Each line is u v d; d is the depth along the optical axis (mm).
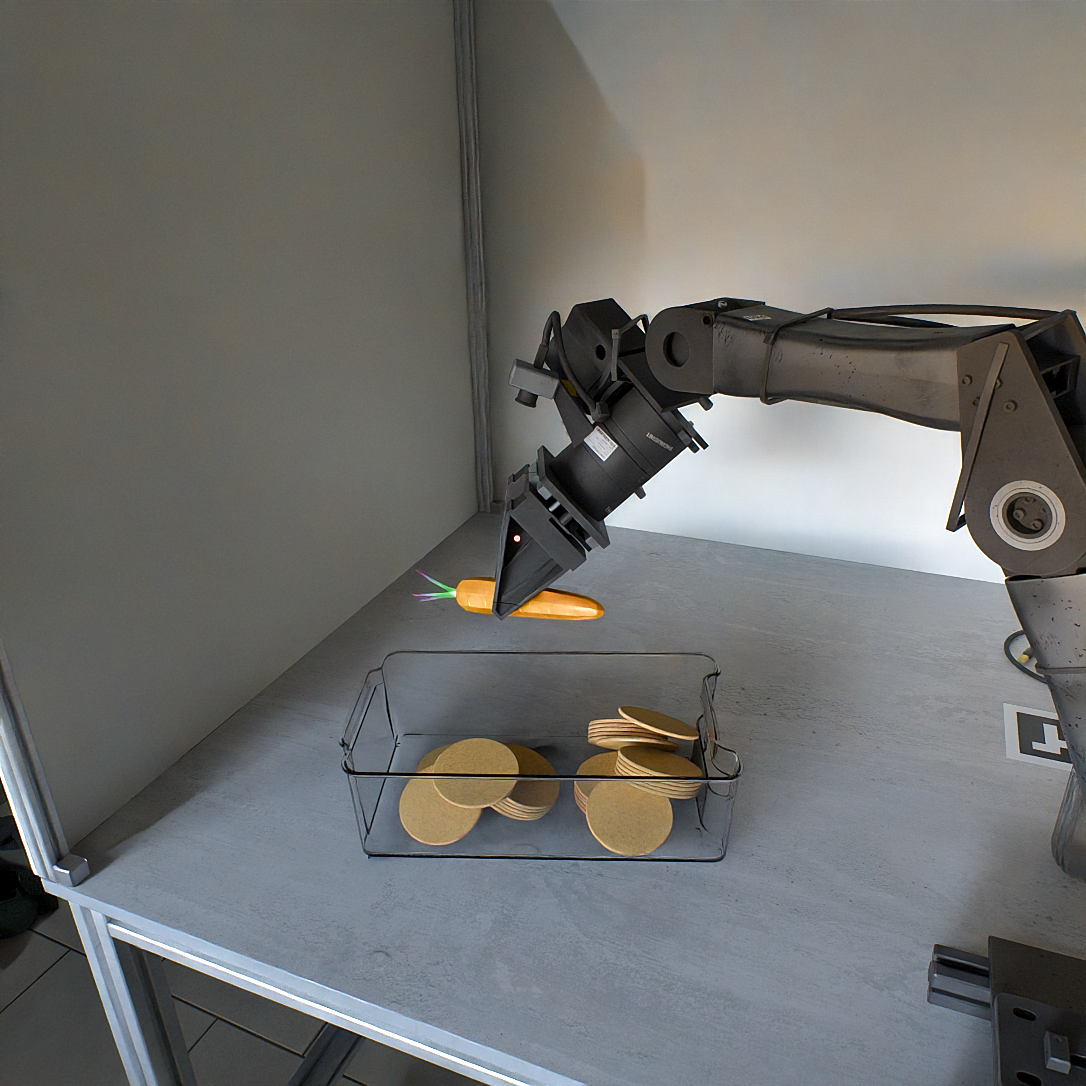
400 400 1180
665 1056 598
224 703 940
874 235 1097
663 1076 586
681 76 1106
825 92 1055
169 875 750
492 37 1171
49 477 704
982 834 782
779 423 1234
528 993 644
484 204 1266
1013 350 435
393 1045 667
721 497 1309
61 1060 1408
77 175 686
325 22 928
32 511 694
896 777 852
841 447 1215
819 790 837
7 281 646
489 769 784
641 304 1240
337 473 1071
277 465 964
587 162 1190
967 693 976
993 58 982
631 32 1107
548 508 660
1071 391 486
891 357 494
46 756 740
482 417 1383
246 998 1510
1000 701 962
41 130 653
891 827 792
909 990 641
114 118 709
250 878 746
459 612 1154
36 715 725
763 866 752
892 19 1002
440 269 1226
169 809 823
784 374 549
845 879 738
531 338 1321
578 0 1115
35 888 1713
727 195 1142
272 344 927
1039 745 893
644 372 661
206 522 876
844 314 573
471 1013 630
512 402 1375
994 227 1046
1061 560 447
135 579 802
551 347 704
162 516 821
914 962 663
